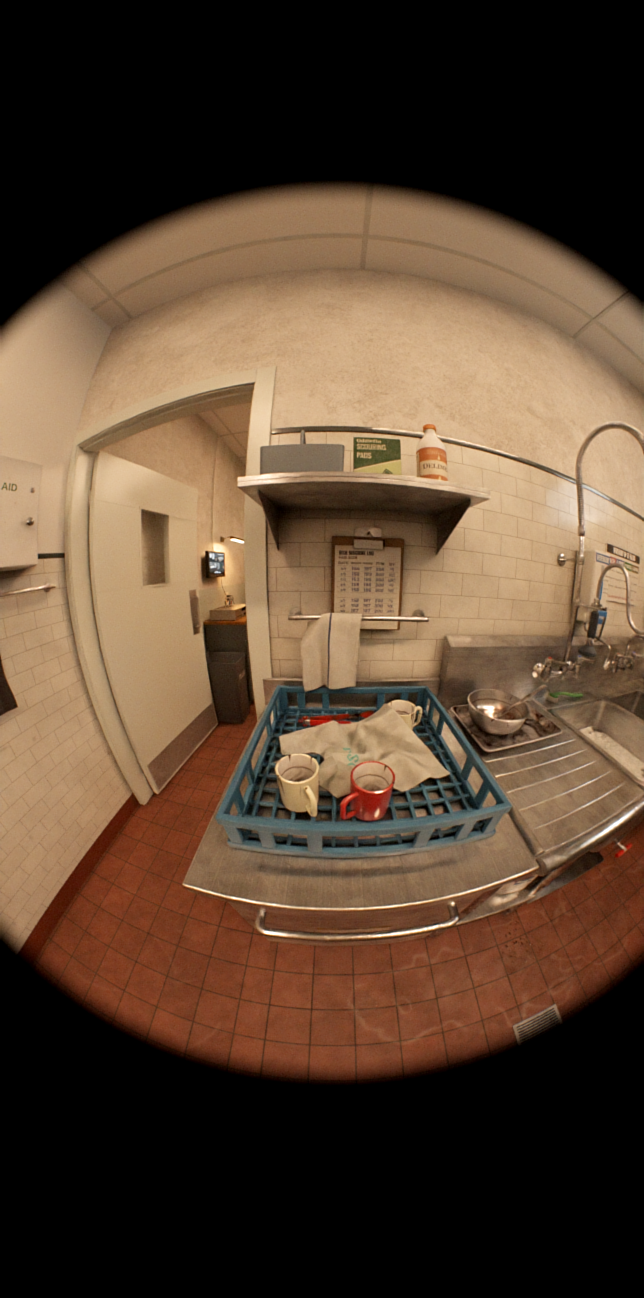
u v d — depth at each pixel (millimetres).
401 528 704
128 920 394
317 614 773
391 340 508
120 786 956
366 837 361
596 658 756
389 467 540
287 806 405
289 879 275
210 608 2284
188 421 1400
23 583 498
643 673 786
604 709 675
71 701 747
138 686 1150
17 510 360
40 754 518
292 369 554
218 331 476
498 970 262
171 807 1113
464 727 689
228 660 2208
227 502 2443
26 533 422
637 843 451
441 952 419
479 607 762
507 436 599
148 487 1071
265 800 441
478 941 421
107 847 701
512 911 474
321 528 707
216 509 2213
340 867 301
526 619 770
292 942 455
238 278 356
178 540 1444
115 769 953
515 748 556
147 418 596
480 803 375
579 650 611
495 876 239
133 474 933
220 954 400
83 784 708
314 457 497
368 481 456
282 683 810
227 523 2518
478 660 755
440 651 801
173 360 504
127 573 1044
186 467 1561
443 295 395
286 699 778
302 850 317
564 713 697
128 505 961
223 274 311
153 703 1266
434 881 259
